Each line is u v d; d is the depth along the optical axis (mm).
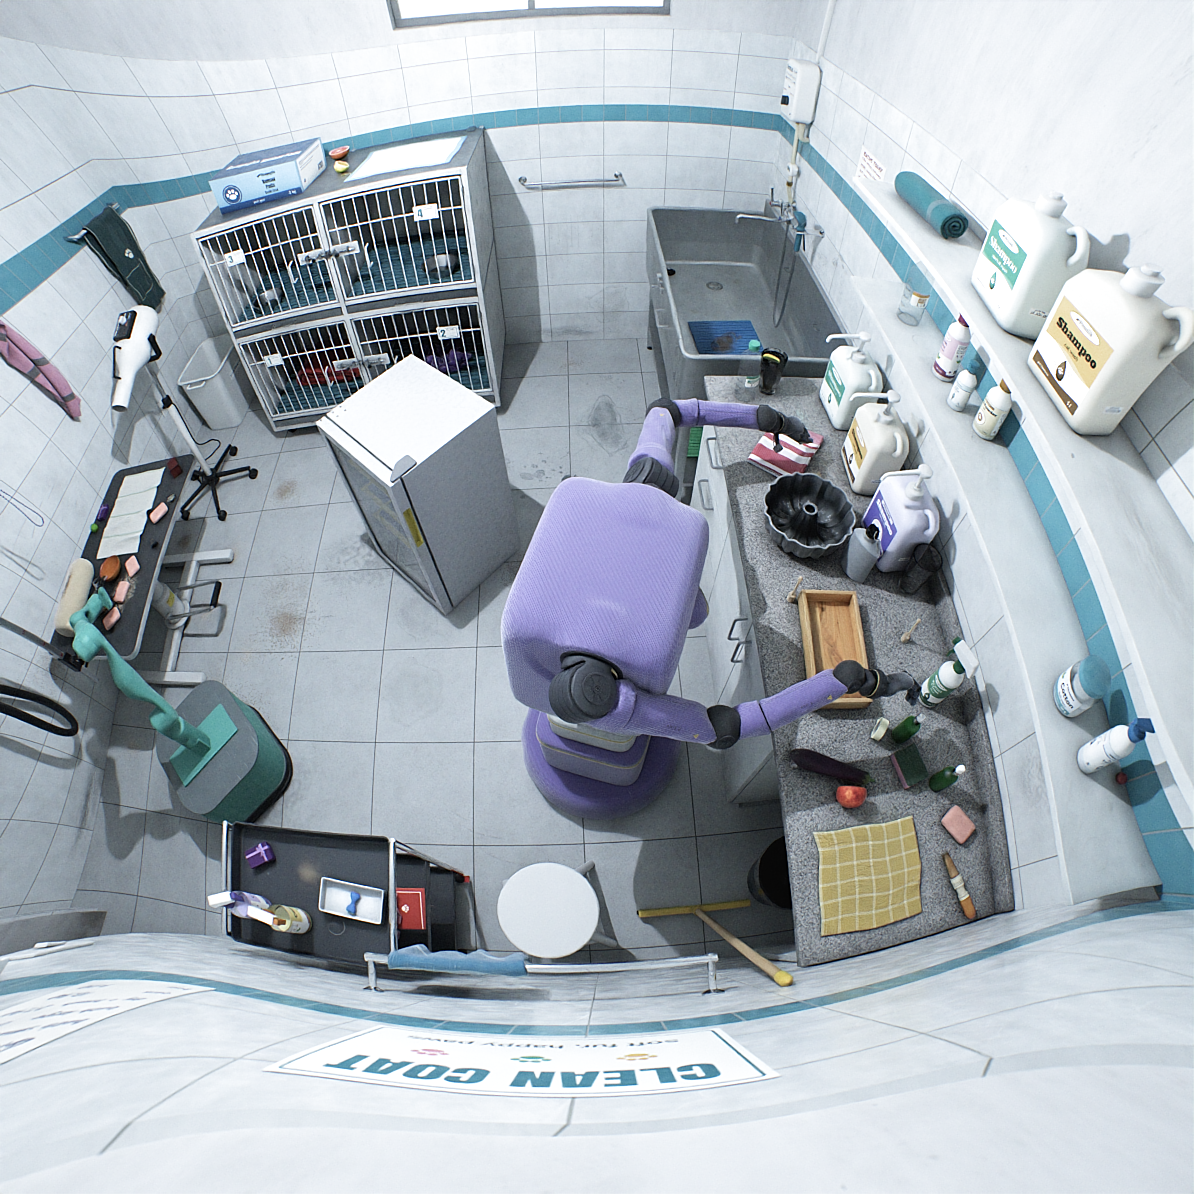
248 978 798
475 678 2496
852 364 1791
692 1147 266
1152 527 722
